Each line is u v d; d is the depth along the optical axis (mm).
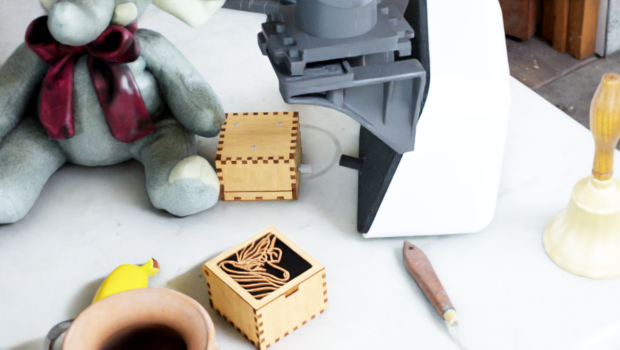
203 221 1057
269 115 1088
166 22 1291
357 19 879
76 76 1067
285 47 886
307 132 1139
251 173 1053
